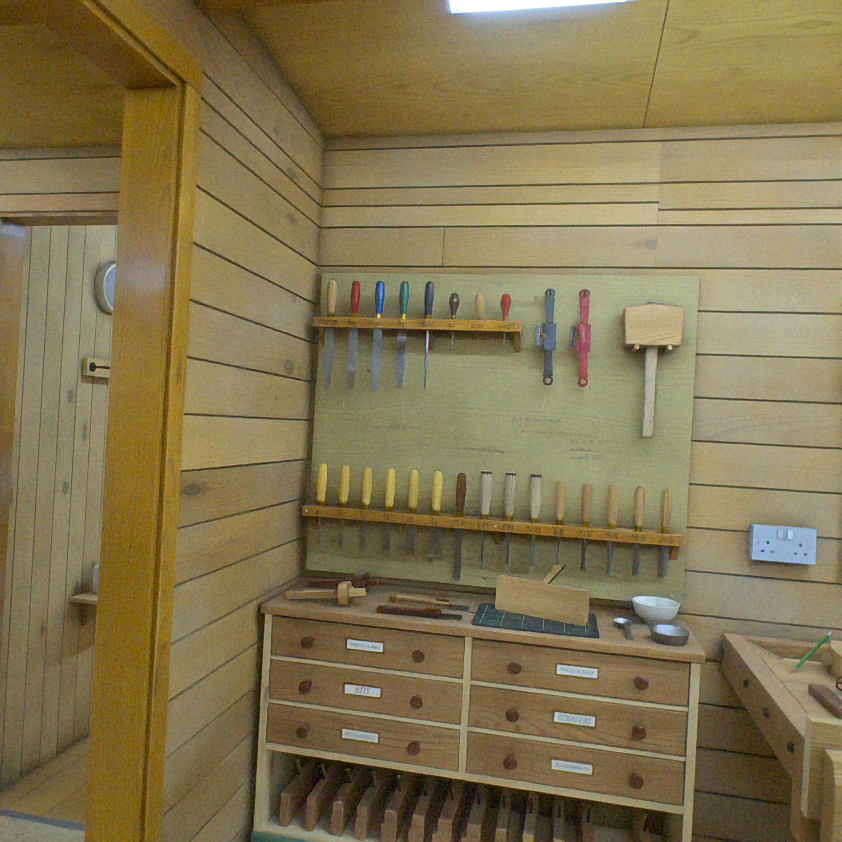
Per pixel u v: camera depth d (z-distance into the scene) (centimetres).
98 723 135.5
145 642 133.7
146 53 124.4
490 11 152.1
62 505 278.8
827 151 184.3
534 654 168.1
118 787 134.4
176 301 135.5
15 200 232.9
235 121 158.1
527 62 168.7
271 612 180.7
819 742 117.9
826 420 183.4
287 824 183.7
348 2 152.5
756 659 164.1
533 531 188.4
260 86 169.3
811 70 163.9
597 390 193.4
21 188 234.4
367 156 210.0
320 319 201.8
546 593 181.5
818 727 118.0
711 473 188.9
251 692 181.7
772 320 186.4
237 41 157.1
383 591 202.6
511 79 175.9
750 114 183.4
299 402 203.8
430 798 185.0
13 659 257.8
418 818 176.1
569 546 194.2
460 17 154.7
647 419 185.1
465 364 201.0
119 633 134.9
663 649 161.3
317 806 184.4
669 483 189.2
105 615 135.6
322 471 201.8
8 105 206.9
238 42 157.6
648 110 185.1
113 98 198.7
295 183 193.6
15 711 260.0
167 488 135.7
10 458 244.7
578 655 166.0
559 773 166.5
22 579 260.1
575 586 193.7
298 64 176.3
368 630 176.5
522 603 184.3
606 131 195.9
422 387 203.4
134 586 134.4
